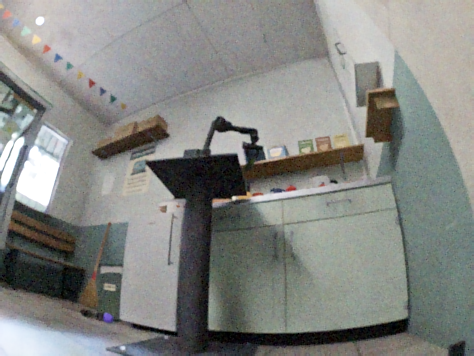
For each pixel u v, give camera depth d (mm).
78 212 2899
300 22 2050
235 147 2324
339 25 1331
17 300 1085
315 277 1099
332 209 1203
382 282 957
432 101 439
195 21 2078
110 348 708
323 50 2349
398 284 921
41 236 2216
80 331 903
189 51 2439
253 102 2482
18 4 1240
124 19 1942
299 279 1125
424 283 701
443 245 552
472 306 330
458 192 447
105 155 3076
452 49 267
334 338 995
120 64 2508
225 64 2628
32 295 1648
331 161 1832
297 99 2284
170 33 2195
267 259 1228
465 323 344
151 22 2035
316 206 1244
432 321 570
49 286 2212
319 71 2333
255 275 1216
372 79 969
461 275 419
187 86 2939
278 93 2407
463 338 330
